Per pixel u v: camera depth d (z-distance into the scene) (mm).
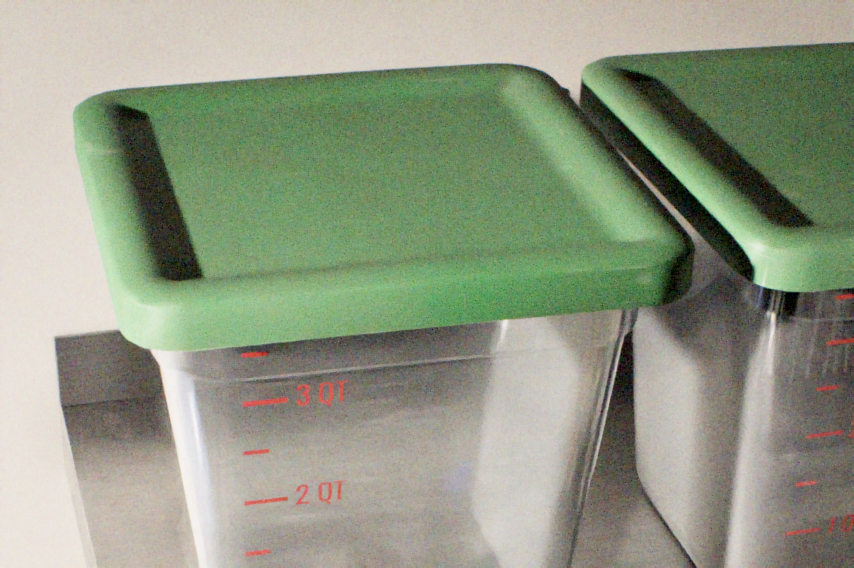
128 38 813
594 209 656
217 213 643
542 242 633
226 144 694
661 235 632
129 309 586
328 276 597
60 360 888
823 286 639
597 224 646
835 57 790
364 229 636
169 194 655
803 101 753
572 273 609
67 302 877
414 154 691
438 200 658
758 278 640
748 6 888
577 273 610
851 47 799
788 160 701
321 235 631
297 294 588
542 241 633
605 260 614
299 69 844
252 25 826
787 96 757
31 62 806
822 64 788
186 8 812
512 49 867
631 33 879
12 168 831
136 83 826
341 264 613
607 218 651
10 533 939
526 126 717
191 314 581
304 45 838
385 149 694
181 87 730
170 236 627
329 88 735
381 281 595
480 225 642
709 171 678
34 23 797
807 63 786
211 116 716
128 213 632
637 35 881
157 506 835
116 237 616
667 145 697
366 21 839
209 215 642
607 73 758
